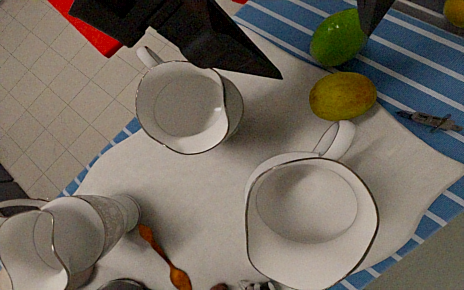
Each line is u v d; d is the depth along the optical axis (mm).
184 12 78
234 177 227
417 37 200
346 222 149
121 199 247
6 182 1454
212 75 147
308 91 218
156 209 245
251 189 126
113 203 211
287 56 227
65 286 141
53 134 1443
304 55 224
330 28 170
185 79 187
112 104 1352
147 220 246
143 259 242
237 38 119
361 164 200
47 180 1413
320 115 183
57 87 1480
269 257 117
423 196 185
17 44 1626
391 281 294
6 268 165
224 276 219
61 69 1489
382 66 205
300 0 231
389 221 189
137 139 260
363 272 191
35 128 1489
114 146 267
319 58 193
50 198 1391
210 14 108
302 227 168
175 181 243
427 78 195
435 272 259
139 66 1333
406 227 184
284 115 221
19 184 1469
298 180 197
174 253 234
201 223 230
